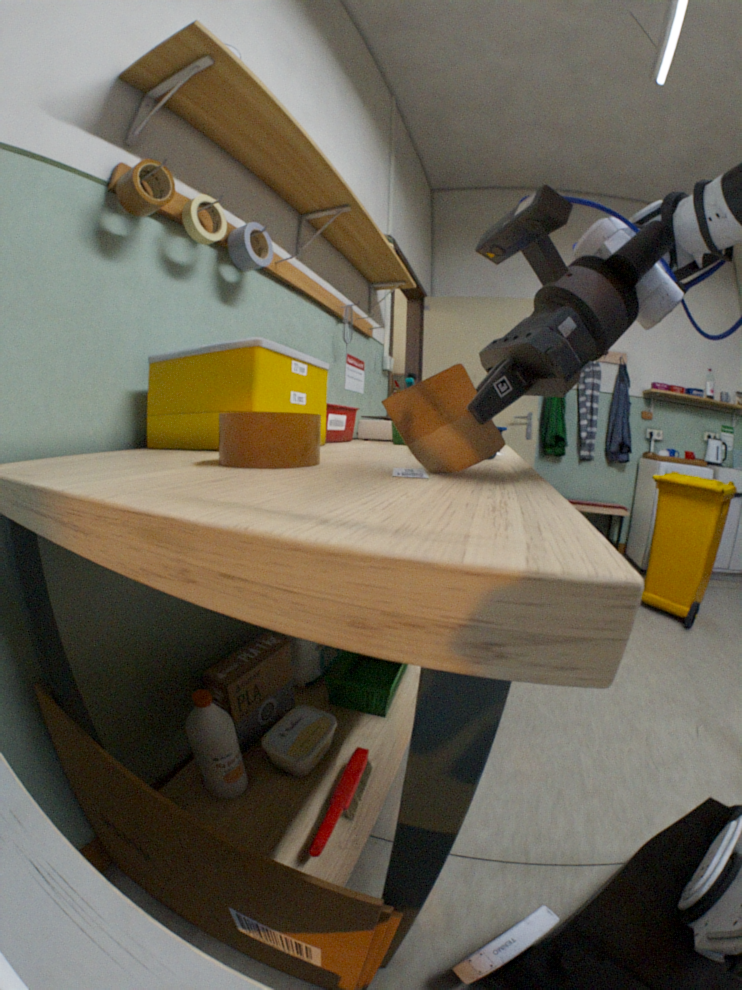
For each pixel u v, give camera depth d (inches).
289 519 5.55
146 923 2.16
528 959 7.58
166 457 15.74
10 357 12.87
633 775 26.78
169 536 5.56
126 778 10.86
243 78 14.02
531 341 9.75
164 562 5.73
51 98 7.01
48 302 14.22
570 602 3.64
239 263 27.14
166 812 10.05
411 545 4.53
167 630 26.78
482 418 11.54
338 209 35.36
